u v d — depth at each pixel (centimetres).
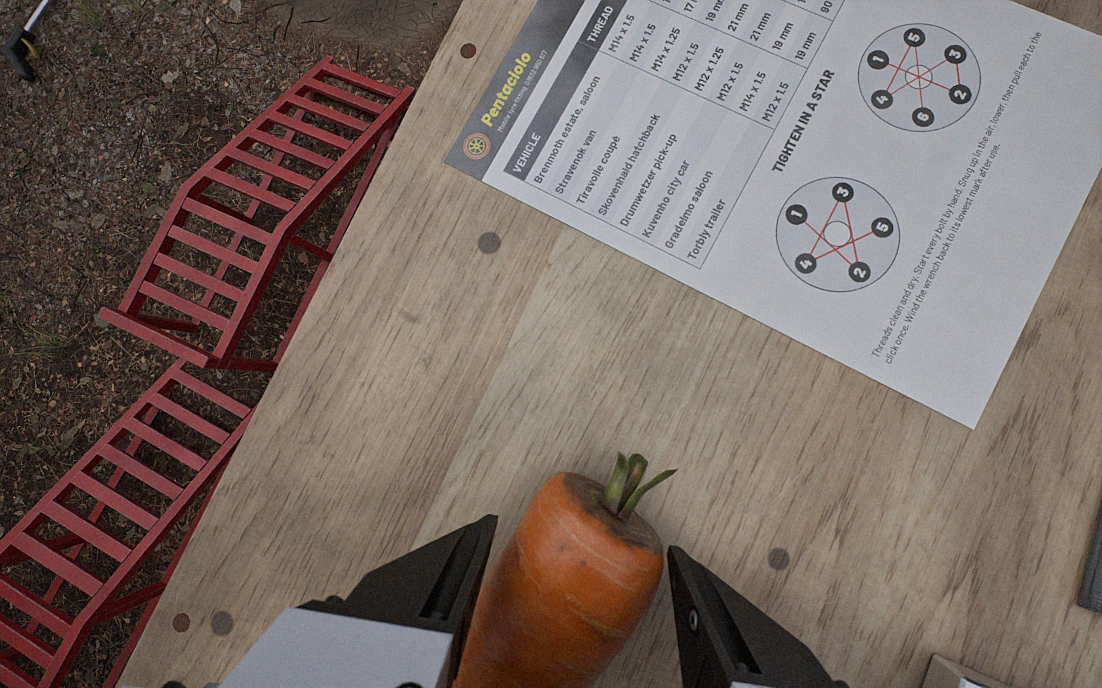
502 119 21.1
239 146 100.5
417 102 21.6
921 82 19.8
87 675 102.3
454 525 19.4
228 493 20.2
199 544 20.1
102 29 120.3
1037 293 18.6
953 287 18.8
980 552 17.8
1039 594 17.5
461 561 13.2
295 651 8.7
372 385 20.3
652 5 21.1
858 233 19.4
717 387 19.2
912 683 17.5
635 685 18.2
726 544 18.5
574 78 21.0
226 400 105.3
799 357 19.0
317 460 20.1
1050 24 19.7
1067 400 18.1
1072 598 17.4
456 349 20.2
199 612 19.8
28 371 111.4
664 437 19.1
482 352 20.1
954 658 17.5
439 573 11.9
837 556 18.1
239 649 19.5
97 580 88.8
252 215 111.1
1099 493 17.7
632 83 20.8
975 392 18.3
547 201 20.5
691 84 20.6
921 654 17.5
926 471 18.2
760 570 18.3
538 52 21.3
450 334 20.3
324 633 9.1
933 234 19.1
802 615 18.0
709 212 19.9
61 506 93.4
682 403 19.2
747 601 13.2
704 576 14.3
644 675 18.2
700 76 20.6
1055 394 18.2
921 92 19.8
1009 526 17.8
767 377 19.1
